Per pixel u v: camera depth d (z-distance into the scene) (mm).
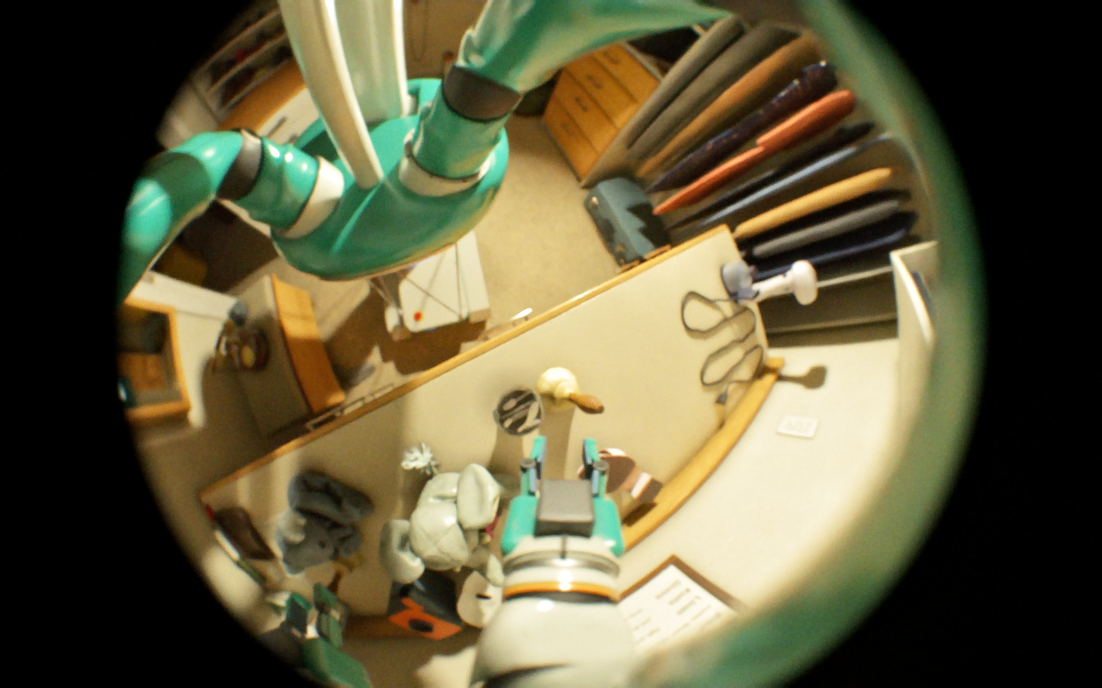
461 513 212
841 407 308
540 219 1443
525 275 1376
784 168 484
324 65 80
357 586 217
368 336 1074
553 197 1490
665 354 518
